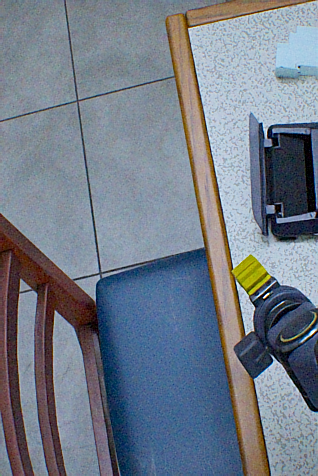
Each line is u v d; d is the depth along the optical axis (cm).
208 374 113.4
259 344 63.3
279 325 59.0
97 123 188.4
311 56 97.1
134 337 117.0
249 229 91.7
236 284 90.1
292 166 92.4
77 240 178.0
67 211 180.9
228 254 91.0
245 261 71.6
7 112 192.9
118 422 113.5
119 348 116.9
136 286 120.0
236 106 97.9
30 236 179.8
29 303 173.9
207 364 113.9
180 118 186.1
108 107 189.7
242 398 84.7
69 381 166.3
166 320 117.3
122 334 117.5
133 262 174.4
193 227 175.6
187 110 98.4
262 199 90.7
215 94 98.9
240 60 100.3
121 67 193.4
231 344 87.0
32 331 171.4
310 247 90.0
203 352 114.6
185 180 180.1
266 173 93.0
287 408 83.7
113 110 189.2
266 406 84.1
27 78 195.8
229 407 111.2
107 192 181.4
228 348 86.9
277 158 92.6
